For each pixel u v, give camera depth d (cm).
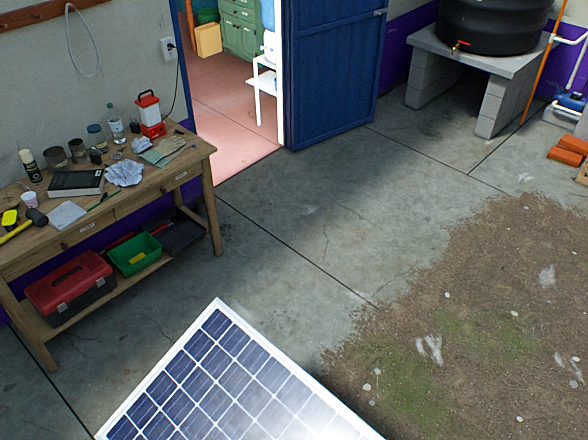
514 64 376.5
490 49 380.6
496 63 377.8
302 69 360.2
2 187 242.2
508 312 286.8
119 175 242.6
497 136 421.7
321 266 313.0
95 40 241.6
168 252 286.5
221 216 347.5
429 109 454.6
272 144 413.0
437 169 387.6
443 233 334.9
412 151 405.5
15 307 221.8
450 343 271.5
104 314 285.8
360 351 267.6
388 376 256.9
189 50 547.8
